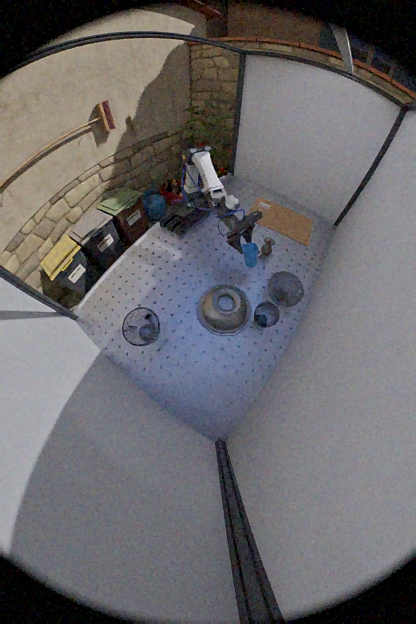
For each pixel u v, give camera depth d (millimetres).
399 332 171
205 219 976
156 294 812
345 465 128
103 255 1482
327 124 454
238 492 257
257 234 942
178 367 707
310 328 591
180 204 964
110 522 85
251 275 849
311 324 604
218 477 339
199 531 131
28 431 117
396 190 262
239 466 361
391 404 126
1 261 767
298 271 865
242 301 745
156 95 806
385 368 170
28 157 481
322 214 1013
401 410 105
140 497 156
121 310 785
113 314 778
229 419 639
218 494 259
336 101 288
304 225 986
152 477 220
